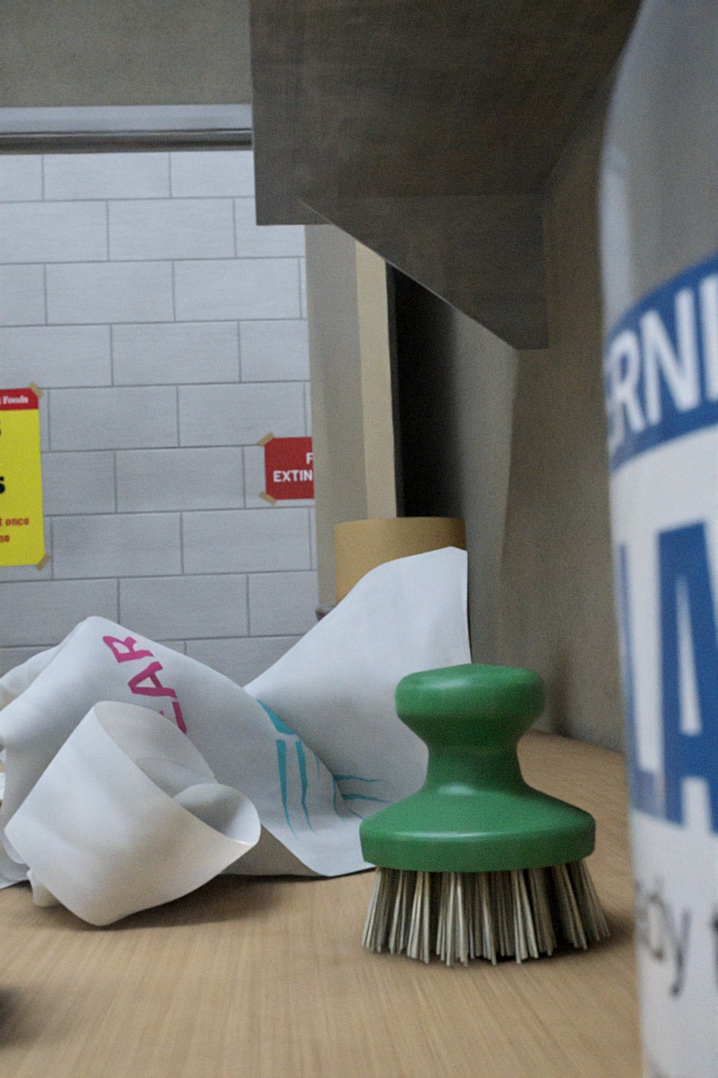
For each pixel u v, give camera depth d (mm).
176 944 429
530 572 1487
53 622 4345
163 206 4475
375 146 1170
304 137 1143
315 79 1028
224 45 2885
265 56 984
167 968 397
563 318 1279
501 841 384
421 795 413
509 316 1300
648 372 106
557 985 358
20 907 505
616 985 356
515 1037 313
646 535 107
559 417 1312
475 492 1856
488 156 1206
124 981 383
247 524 4407
